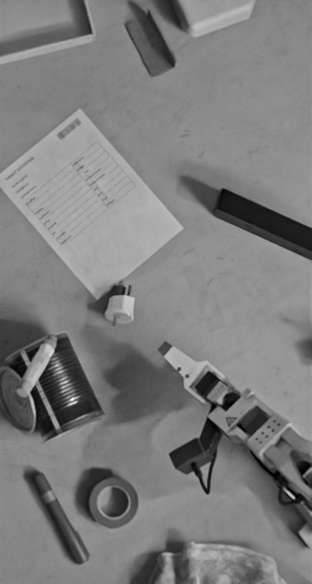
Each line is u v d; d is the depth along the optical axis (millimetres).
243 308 1963
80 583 1907
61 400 1850
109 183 1974
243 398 1820
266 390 1950
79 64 1994
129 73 1995
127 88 1993
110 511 1920
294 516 1931
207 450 1826
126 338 1950
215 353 1953
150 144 1985
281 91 2003
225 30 2010
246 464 1937
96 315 1952
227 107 1996
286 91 2003
